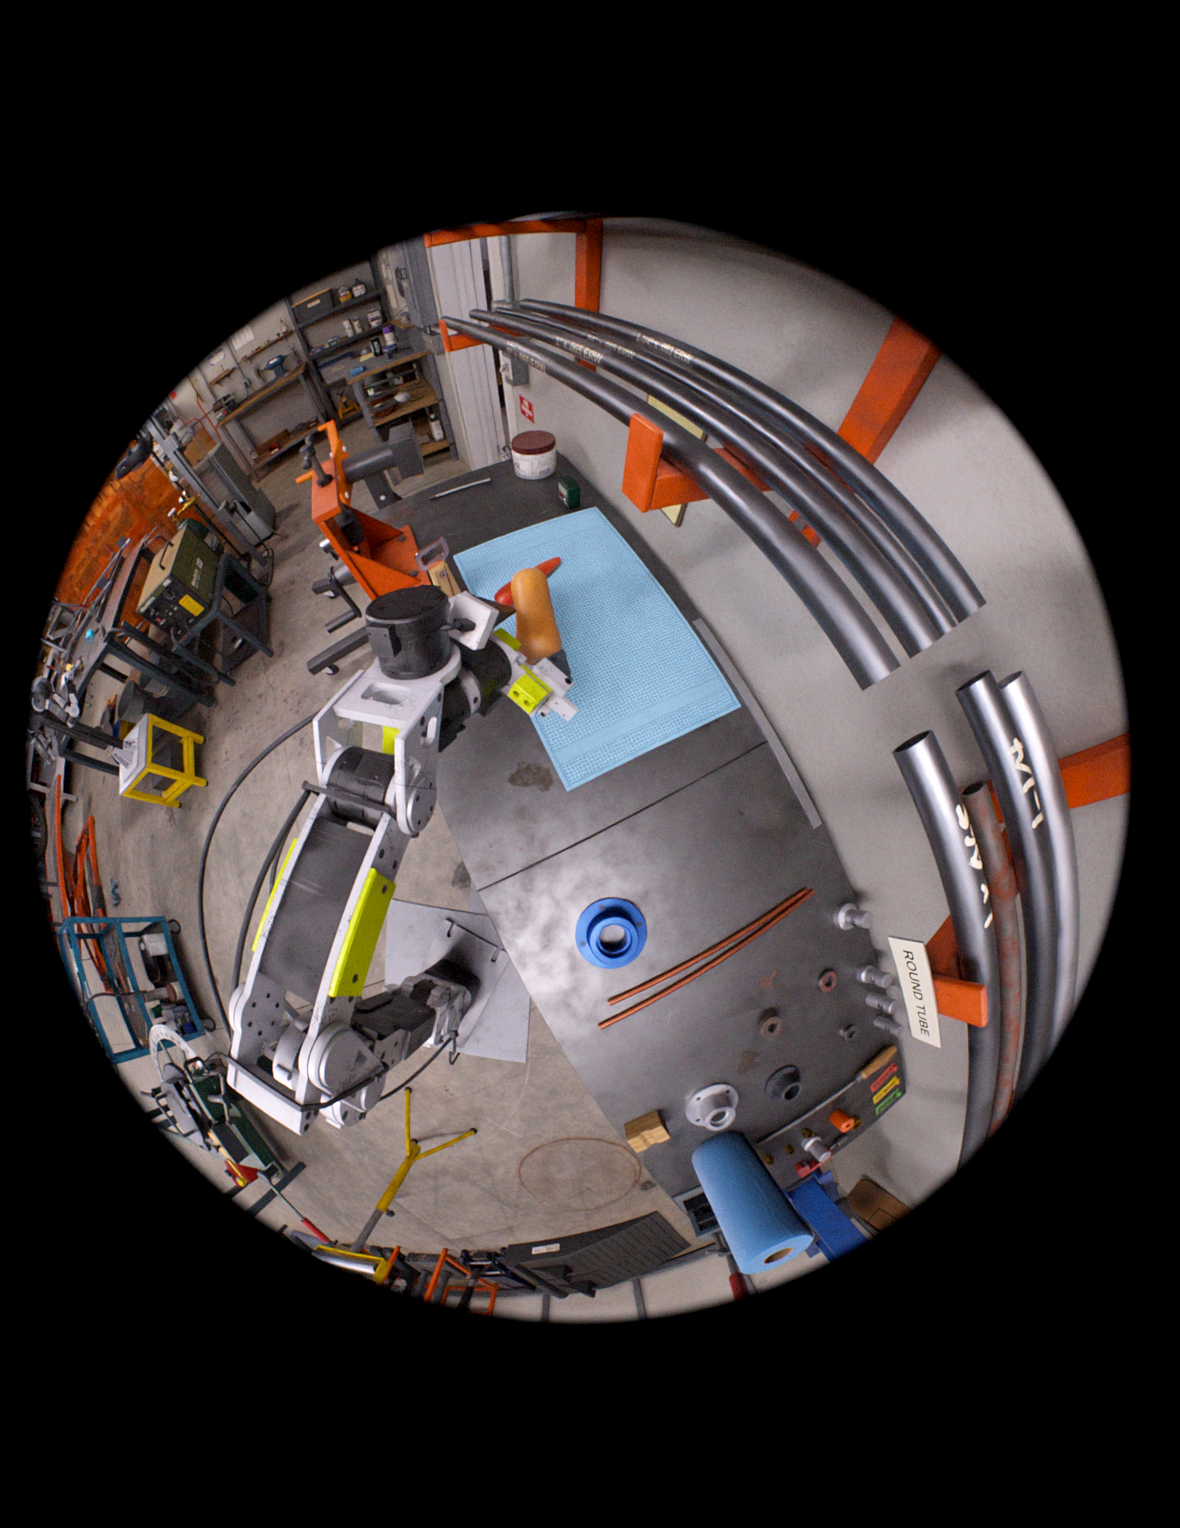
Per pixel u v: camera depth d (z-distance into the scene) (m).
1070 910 0.090
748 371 0.243
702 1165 0.355
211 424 1.272
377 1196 0.907
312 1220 0.712
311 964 0.164
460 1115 1.115
